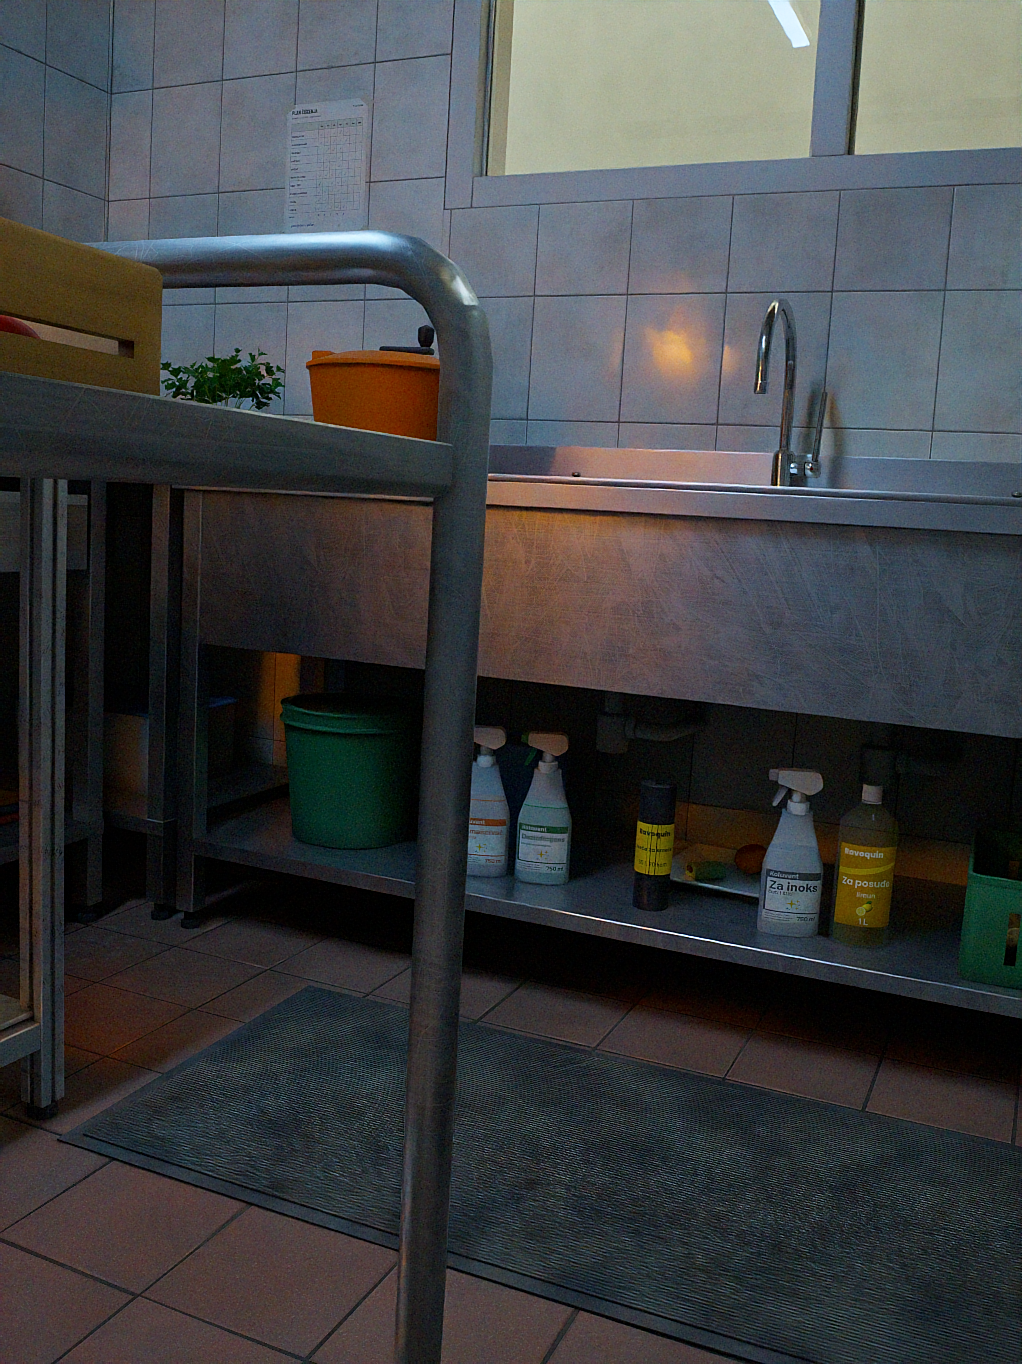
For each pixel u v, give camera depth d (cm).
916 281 223.4
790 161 230.3
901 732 232.4
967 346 220.9
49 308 51.2
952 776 229.3
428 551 204.9
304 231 274.7
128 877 263.0
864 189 225.4
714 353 239.9
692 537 186.3
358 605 211.4
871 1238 142.1
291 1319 123.5
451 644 57.3
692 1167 156.3
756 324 236.0
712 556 185.3
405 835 238.7
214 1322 122.4
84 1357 115.8
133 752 252.8
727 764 246.9
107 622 303.3
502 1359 119.4
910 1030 204.8
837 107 226.4
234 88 278.7
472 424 56.1
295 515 214.9
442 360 56.3
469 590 57.2
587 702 258.0
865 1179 155.3
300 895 258.2
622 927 196.8
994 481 219.5
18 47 266.1
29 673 152.1
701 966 229.5
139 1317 122.1
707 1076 184.0
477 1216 142.7
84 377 53.8
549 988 215.3
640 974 223.9
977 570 170.1
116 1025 189.8
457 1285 130.7
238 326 284.5
